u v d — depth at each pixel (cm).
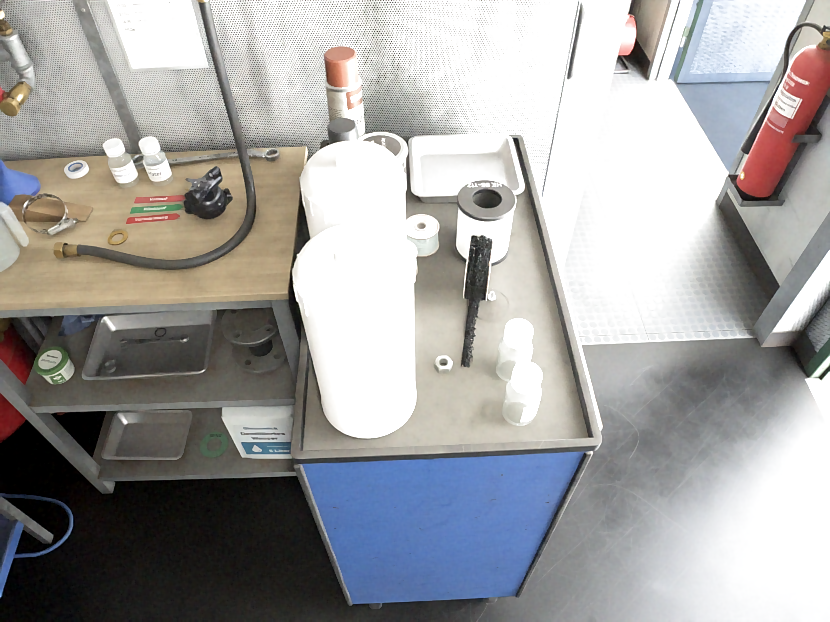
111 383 141.1
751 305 220.8
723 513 171.1
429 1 113.2
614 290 225.6
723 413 192.0
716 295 223.9
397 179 74.5
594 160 276.1
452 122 134.3
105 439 174.7
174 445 173.4
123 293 108.5
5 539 150.5
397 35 118.2
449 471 85.5
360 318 62.6
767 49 305.3
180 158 132.4
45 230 116.8
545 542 110.8
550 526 104.6
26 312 111.9
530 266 103.3
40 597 156.4
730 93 314.4
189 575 160.9
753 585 158.1
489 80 126.6
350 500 92.1
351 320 62.7
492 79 126.5
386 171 73.9
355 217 73.0
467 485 89.6
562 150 152.4
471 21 116.6
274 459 171.0
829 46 168.7
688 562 162.4
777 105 187.4
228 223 120.2
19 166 133.2
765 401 194.7
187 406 139.5
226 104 112.6
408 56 121.7
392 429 82.7
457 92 128.5
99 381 141.5
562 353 91.7
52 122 128.7
